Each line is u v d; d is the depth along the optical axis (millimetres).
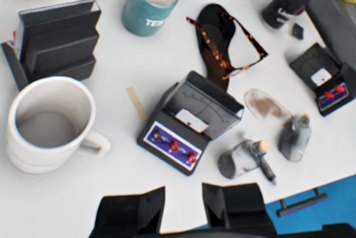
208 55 579
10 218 304
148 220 152
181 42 575
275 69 662
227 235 100
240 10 741
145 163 402
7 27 428
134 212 134
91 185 356
